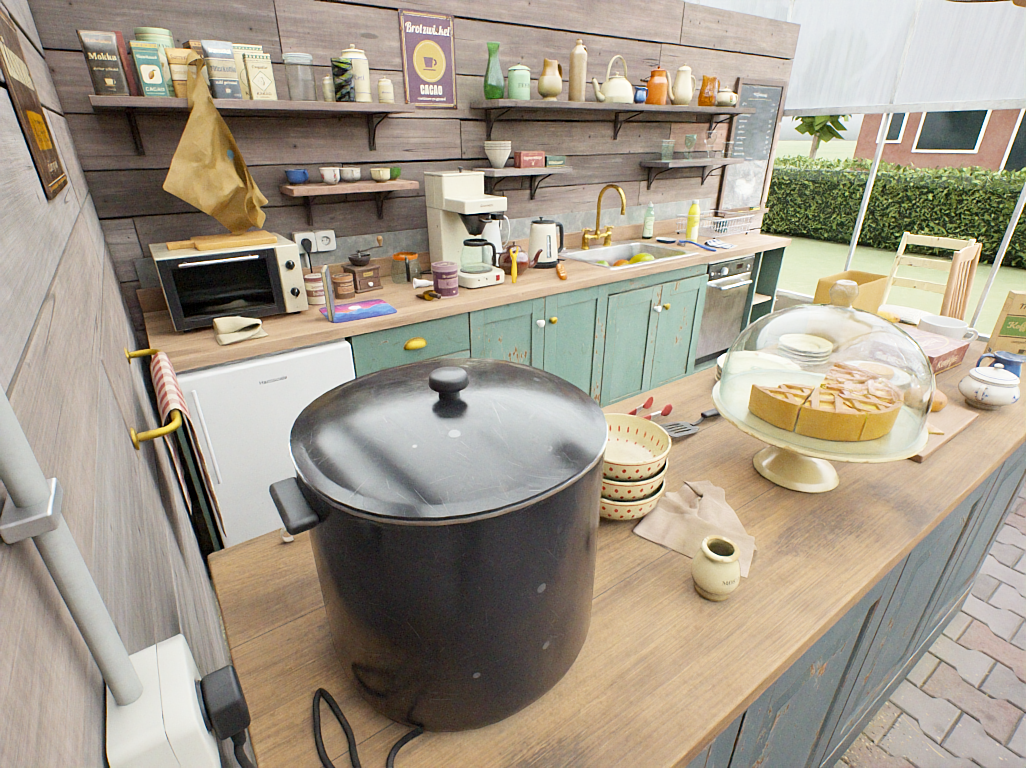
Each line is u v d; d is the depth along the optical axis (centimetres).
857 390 90.0
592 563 58.1
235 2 184.6
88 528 44.9
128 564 57.2
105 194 182.9
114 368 96.5
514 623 50.1
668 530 83.1
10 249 47.4
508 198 275.7
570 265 269.0
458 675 50.7
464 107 244.9
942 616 159.7
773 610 70.6
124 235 189.9
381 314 195.7
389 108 203.2
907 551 83.7
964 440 109.4
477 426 51.1
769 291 350.8
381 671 52.3
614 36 278.8
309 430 53.7
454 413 53.1
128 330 164.1
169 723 33.8
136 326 201.8
